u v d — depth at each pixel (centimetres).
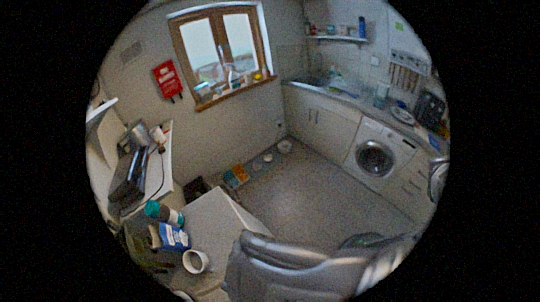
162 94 70.1
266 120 157.3
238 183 145.2
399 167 64.9
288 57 126.4
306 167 148.9
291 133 195.6
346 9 59.6
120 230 10.9
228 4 60.6
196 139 109.5
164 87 66.3
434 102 27.6
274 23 91.9
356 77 107.8
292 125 174.7
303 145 177.9
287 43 115.1
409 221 51.4
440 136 30.6
